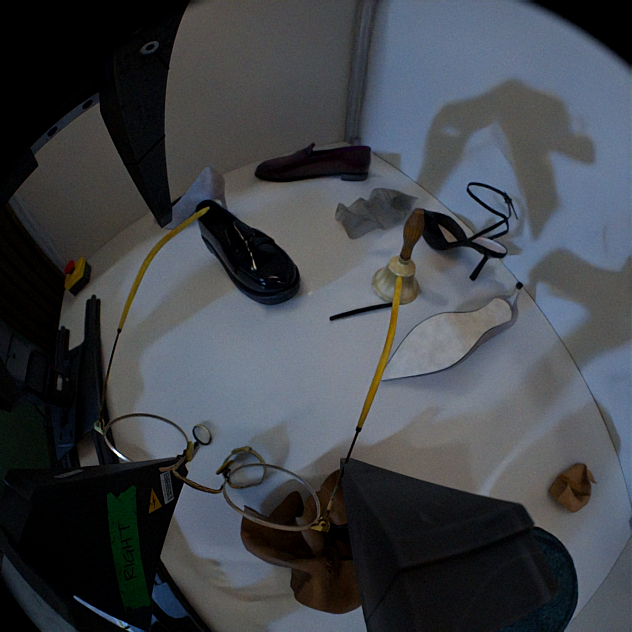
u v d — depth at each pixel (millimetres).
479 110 270
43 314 718
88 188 244
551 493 326
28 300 537
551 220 320
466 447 349
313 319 388
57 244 269
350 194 501
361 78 378
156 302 374
